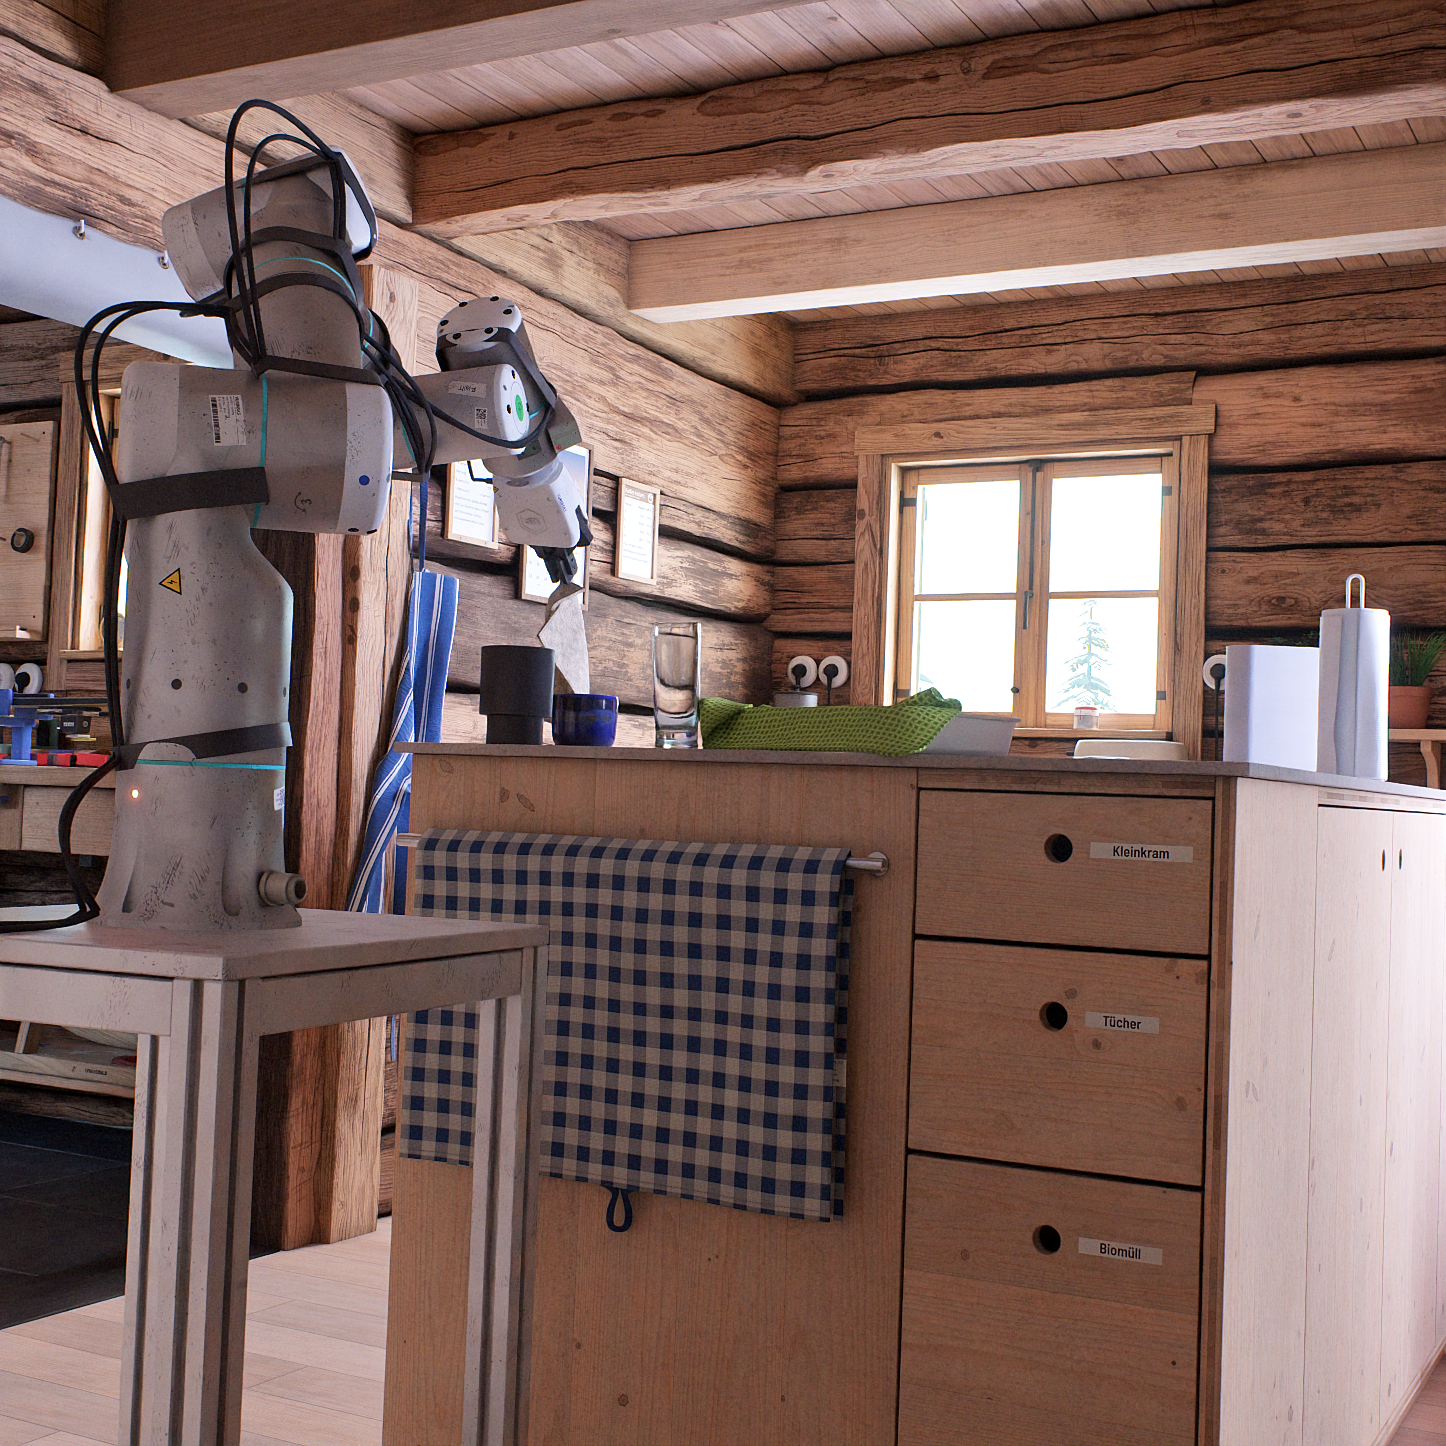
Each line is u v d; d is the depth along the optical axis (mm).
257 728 1426
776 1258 1845
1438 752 4406
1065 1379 1704
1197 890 1672
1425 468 4493
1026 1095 1735
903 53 3376
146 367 1426
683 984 1850
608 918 1891
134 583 1426
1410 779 4475
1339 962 2076
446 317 2161
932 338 5118
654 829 1935
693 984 1847
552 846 1937
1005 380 5081
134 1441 1667
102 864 4722
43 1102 4784
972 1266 1751
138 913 1385
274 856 1445
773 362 5208
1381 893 2301
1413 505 4503
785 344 5267
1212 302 4754
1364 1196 2228
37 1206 3826
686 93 3609
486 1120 1539
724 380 5084
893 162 3408
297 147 3566
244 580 1420
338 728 3650
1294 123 3125
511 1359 1525
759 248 4407
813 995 1785
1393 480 4529
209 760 1405
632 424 4632
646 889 1871
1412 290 4535
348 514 1469
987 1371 1738
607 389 4533
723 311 4548
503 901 1955
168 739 1402
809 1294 1826
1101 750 4598
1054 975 1729
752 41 3349
